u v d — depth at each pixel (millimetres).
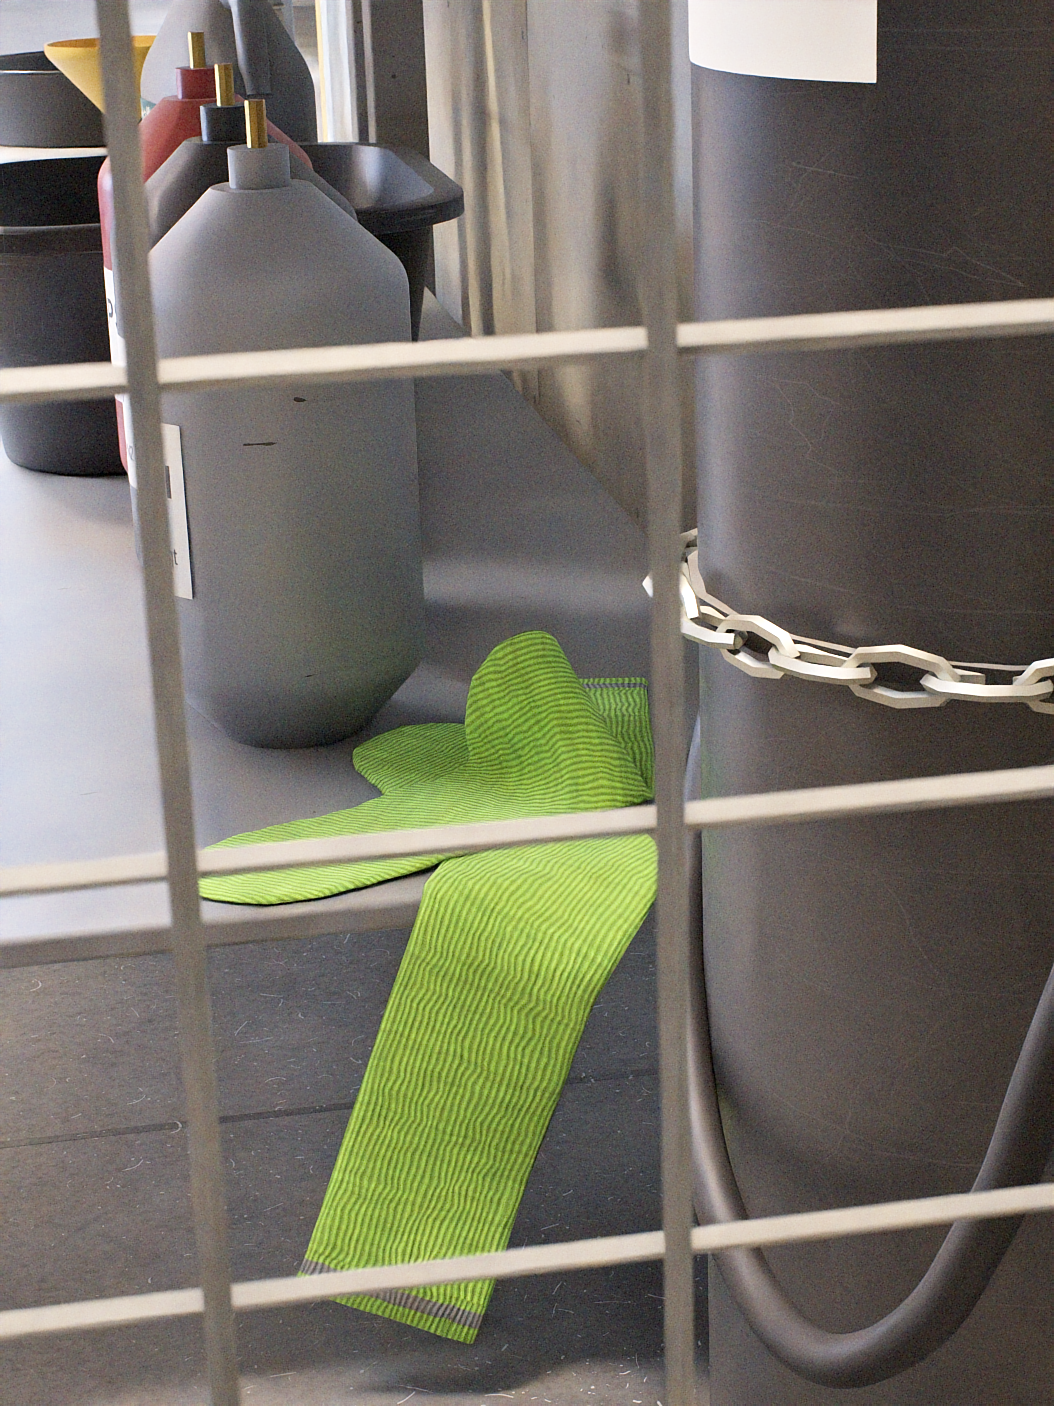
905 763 660
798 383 650
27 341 1527
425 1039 955
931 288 621
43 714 1148
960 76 603
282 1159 1180
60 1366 1028
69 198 1800
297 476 1032
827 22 616
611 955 930
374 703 1090
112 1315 287
